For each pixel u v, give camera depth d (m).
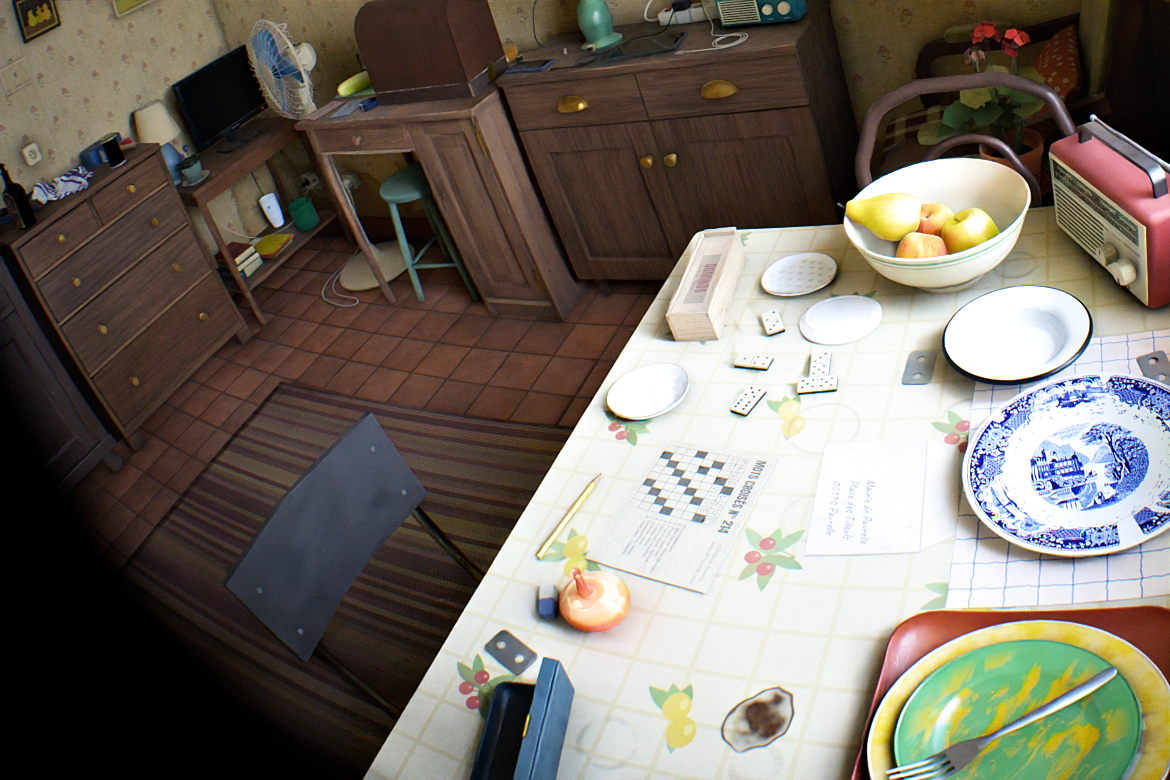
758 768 0.464
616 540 0.738
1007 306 0.995
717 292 1.108
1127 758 0.399
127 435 1.712
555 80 2.194
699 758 0.475
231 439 1.841
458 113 2.175
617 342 2.273
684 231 2.298
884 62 2.416
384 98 2.341
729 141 2.175
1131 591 0.581
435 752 0.453
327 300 2.655
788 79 2.073
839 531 0.725
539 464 1.783
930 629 0.585
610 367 2.161
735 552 0.715
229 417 1.961
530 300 2.411
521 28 2.612
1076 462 0.743
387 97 2.337
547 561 0.712
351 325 2.488
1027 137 1.645
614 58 2.183
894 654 0.559
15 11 1.861
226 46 2.983
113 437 1.772
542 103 2.244
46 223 1.631
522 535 0.750
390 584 1.366
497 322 2.441
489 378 2.156
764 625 0.620
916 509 0.737
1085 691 0.470
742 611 0.639
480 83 2.297
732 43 2.119
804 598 0.648
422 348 2.329
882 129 2.490
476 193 2.299
